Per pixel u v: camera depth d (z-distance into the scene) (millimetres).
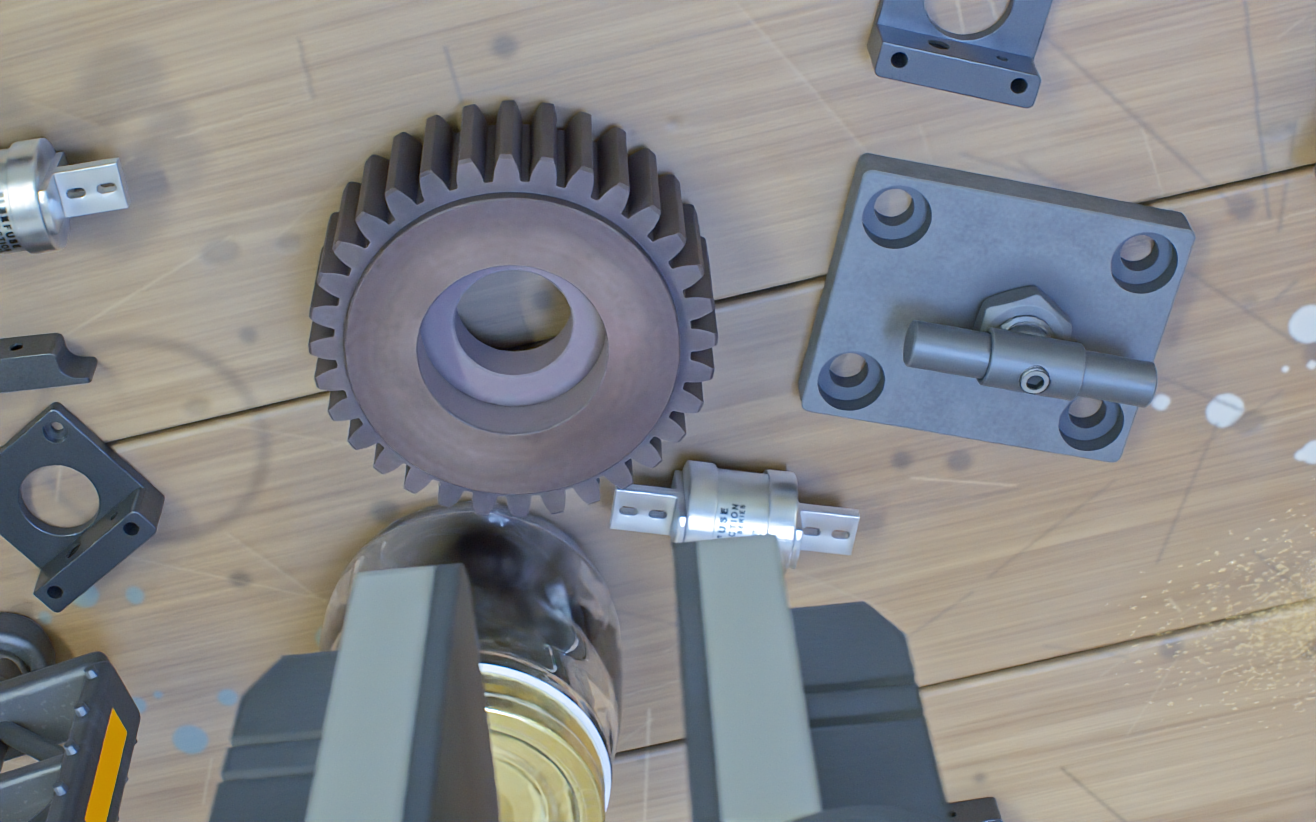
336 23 619
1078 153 643
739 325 665
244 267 651
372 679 143
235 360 665
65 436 672
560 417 629
